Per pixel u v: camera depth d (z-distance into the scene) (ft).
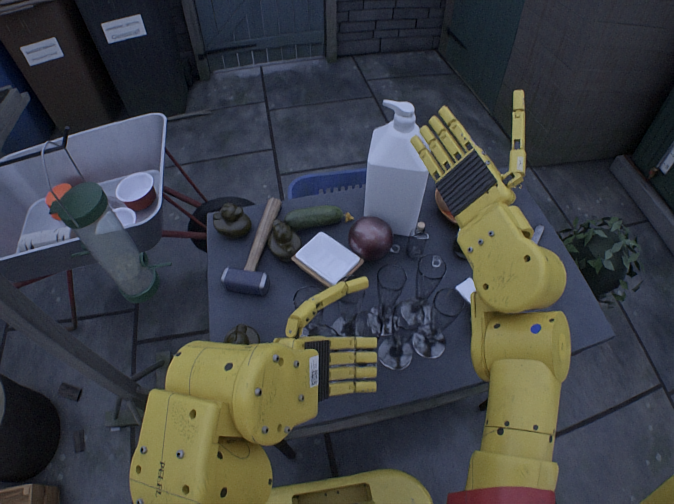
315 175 5.702
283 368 1.009
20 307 2.101
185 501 0.755
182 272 5.738
